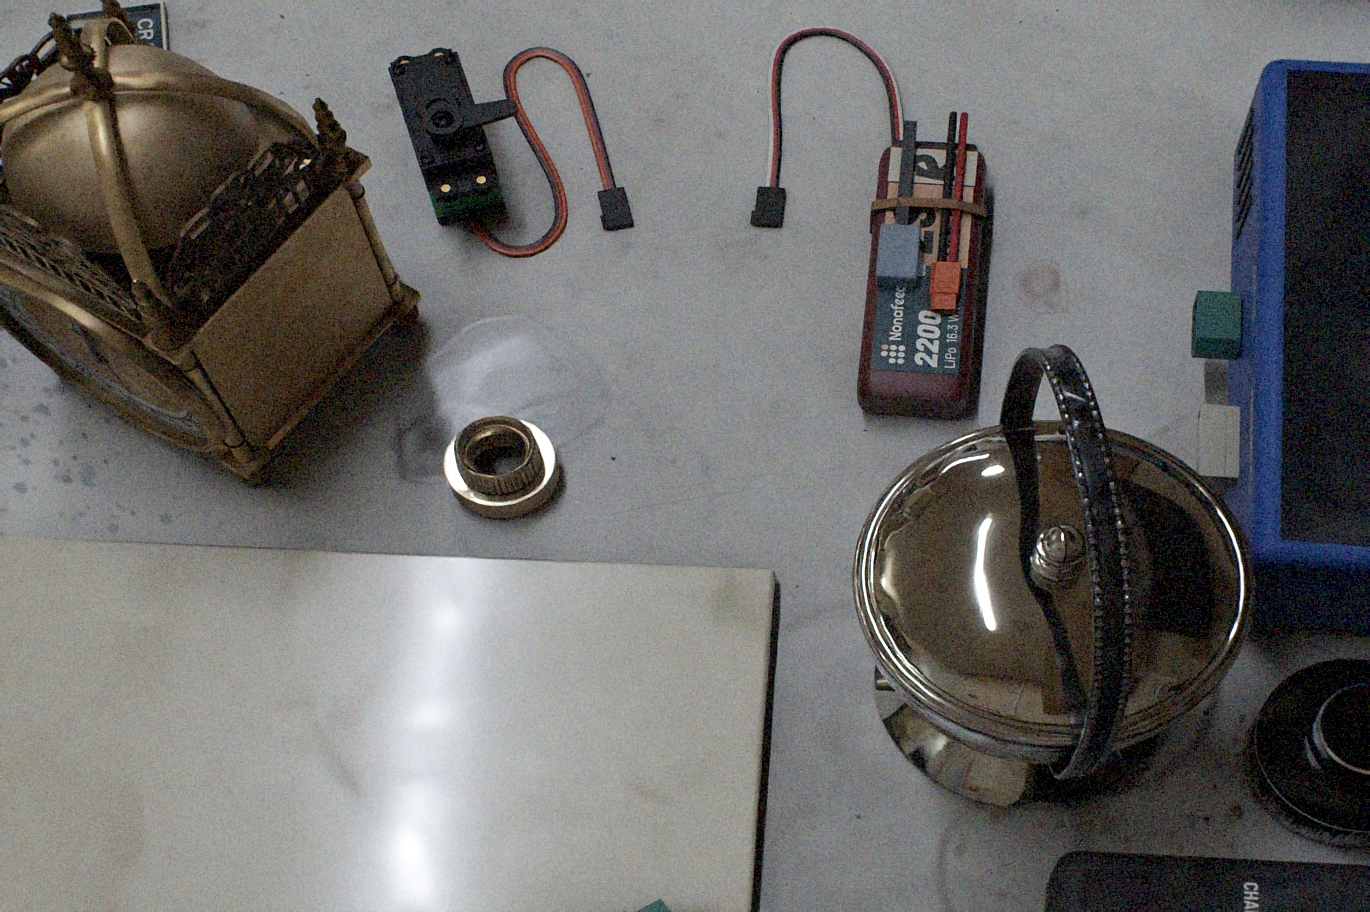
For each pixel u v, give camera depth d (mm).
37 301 607
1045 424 555
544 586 632
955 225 663
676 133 703
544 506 652
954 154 676
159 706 622
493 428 643
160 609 634
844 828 608
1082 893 558
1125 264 676
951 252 659
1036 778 605
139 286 544
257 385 622
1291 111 628
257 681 624
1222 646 529
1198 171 688
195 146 550
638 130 704
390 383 671
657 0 724
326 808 608
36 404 674
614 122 706
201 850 605
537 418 664
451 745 614
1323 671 595
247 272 579
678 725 613
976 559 531
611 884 596
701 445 658
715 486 652
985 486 541
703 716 614
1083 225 682
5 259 584
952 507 539
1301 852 599
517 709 617
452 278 685
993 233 683
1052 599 525
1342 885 555
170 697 623
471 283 684
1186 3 714
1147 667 522
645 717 614
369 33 724
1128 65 706
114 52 557
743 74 711
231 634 630
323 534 651
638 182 696
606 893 595
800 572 640
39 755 618
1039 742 523
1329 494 580
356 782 611
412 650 626
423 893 597
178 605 635
